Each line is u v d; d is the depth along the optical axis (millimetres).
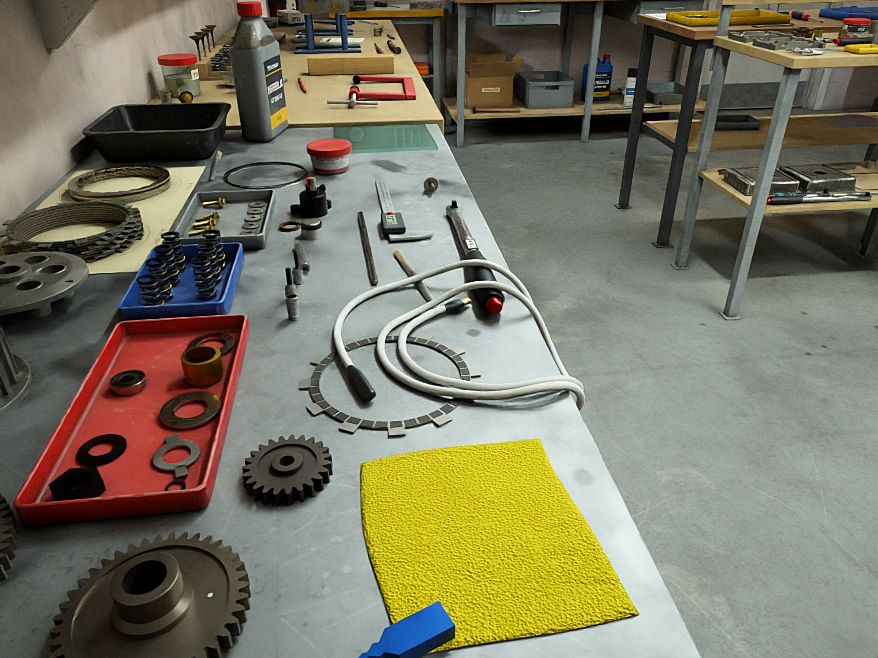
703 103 4650
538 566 413
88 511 440
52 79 1059
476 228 883
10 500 464
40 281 681
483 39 4743
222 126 1227
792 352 2289
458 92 4283
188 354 579
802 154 4285
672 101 4614
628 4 4295
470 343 637
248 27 1167
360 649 367
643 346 2324
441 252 818
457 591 397
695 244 3075
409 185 1033
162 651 353
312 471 471
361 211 918
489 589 398
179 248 775
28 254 738
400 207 951
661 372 2187
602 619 380
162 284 707
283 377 589
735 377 2162
